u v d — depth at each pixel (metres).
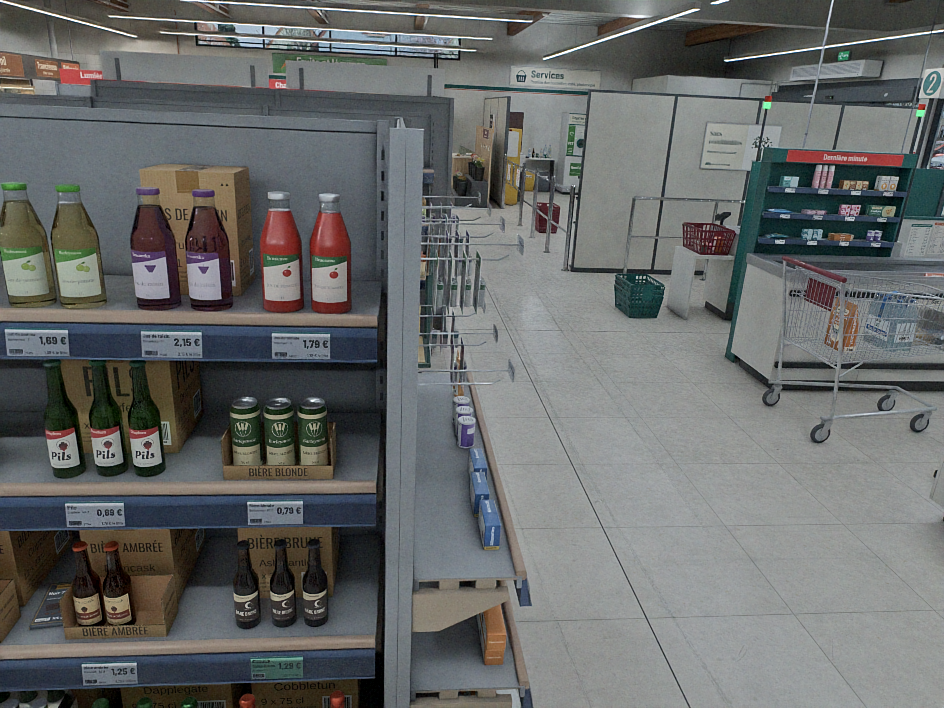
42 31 14.914
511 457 3.781
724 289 6.573
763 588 2.814
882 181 5.049
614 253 8.285
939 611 2.729
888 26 9.658
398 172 1.157
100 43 15.094
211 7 13.562
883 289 4.678
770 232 5.236
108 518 1.475
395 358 1.269
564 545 3.031
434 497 1.765
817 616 2.668
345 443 1.726
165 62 5.021
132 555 1.666
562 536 3.095
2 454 1.596
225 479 1.535
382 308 1.658
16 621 1.634
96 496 1.469
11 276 1.394
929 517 3.392
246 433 1.520
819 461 3.906
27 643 1.574
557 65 16.116
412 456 1.341
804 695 2.294
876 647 2.523
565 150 16.045
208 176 1.492
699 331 6.215
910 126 8.094
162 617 1.667
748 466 3.809
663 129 7.843
